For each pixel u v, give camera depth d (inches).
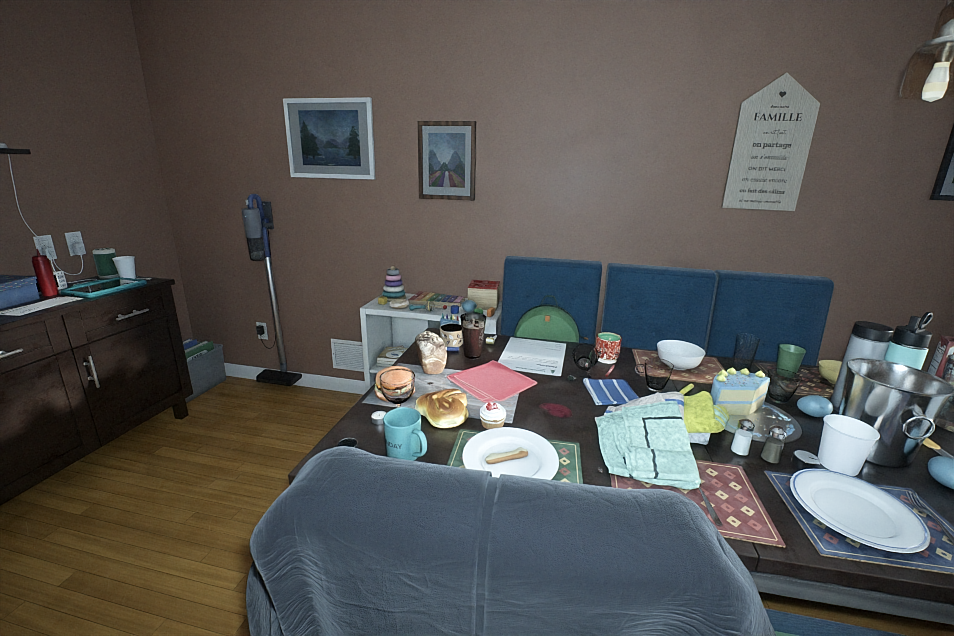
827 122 68.50
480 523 17.02
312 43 81.32
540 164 79.52
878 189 69.77
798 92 67.59
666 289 68.25
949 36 29.21
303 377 105.18
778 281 65.81
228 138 90.73
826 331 77.97
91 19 79.47
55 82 74.82
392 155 84.66
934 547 27.83
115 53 84.37
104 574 55.07
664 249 79.53
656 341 70.38
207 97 88.92
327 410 95.57
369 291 94.78
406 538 17.06
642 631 16.34
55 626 48.40
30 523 62.40
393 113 82.18
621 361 56.27
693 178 74.99
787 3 65.00
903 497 32.39
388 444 34.78
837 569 26.38
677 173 75.28
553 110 76.33
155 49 88.08
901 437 34.91
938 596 25.49
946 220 69.05
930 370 48.33
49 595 51.94
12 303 65.05
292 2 79.80
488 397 45.83
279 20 81.27
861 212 71.25
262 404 97.12
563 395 47.06
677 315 68.85
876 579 25.99
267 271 96.07
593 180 78.47
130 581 54.30
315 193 90.43
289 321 101.57
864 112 67.08
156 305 80.93
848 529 28.48
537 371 52.65
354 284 95.02
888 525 29.43
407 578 17.29
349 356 100.81
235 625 49.56
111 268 82.15
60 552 57.91
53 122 75.13
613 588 15.81
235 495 69.67
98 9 80.47
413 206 86.91
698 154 73.72
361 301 95.95
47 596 51.80
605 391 47.75
